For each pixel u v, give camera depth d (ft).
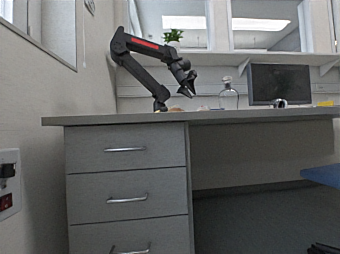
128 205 1.301
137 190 1.311
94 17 2.569
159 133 1.342
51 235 1.403
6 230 1.005
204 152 3.639
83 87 2.129
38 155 1.313
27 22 1.754
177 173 1.347
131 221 1.299
